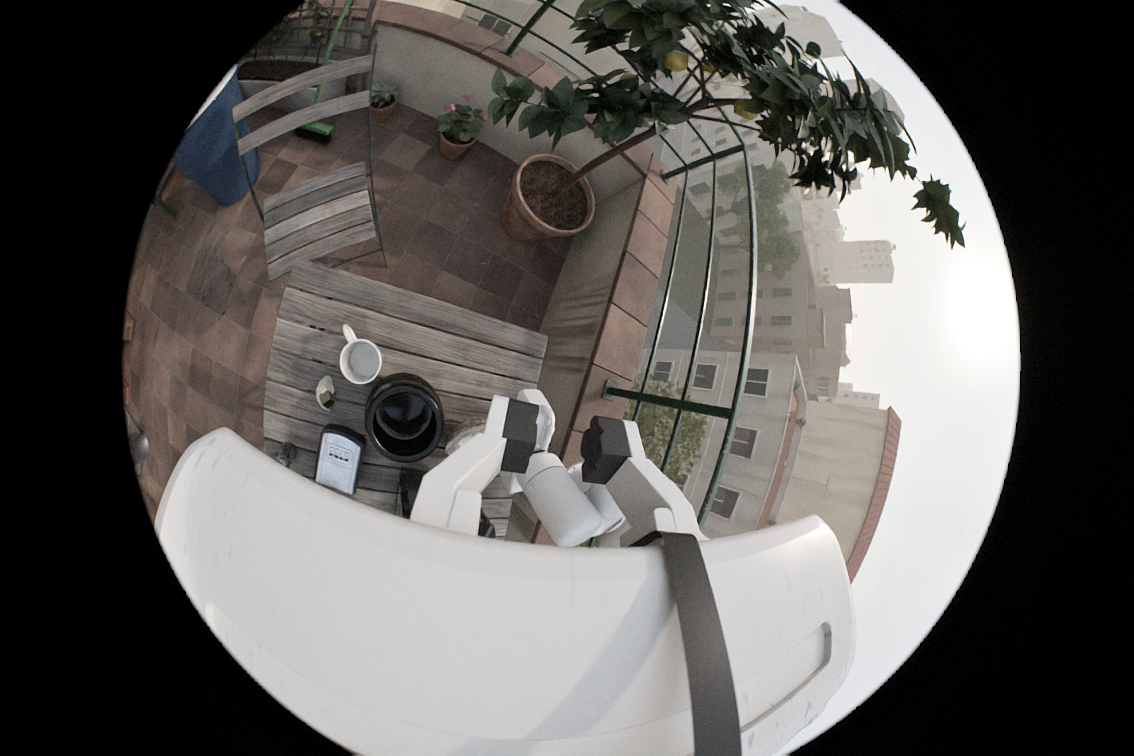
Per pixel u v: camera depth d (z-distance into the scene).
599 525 0.321
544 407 0.388
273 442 0.293
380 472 0.434
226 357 0.505
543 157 1.006
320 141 0.605
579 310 1.204
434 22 0.385
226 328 0.497
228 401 0.510
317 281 0.346
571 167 1.095
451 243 1.140
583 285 1.253
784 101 0.216
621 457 0.075
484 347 0.561
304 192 0.419
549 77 0.753
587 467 0.082
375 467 0.429
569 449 0.932
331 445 0.344
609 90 0.389
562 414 1.042
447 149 0.961
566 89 0.378
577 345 1.122
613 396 1.032
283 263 0.426
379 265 0.955
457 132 0.878
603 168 1.184
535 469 0.366
